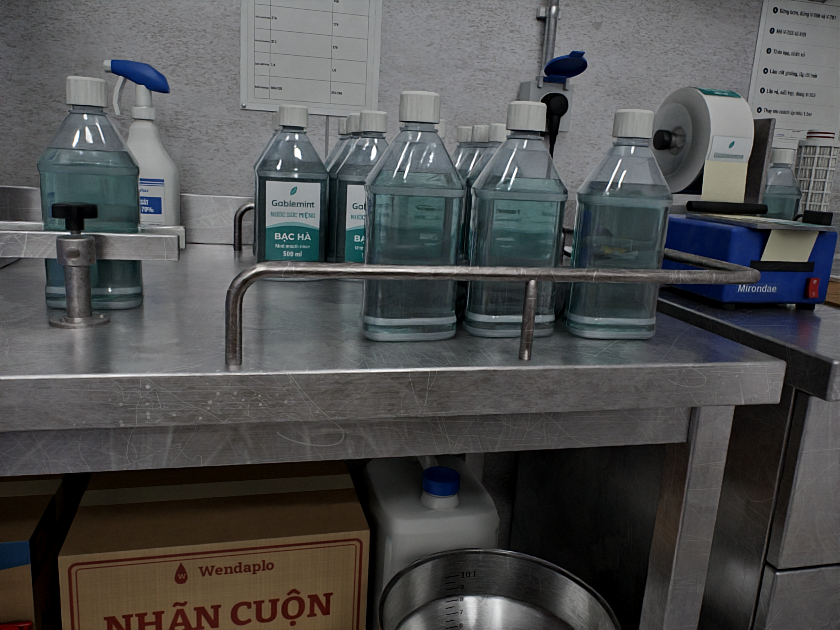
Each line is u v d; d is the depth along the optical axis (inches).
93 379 18.23
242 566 36.32
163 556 35.09
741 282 23.08
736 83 53.20
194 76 44.05
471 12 47.24
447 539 40.40
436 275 20.44
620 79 50.89
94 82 23.82
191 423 19.14
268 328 23.94
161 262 36.15
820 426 26.09
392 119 47.62
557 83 47.80
